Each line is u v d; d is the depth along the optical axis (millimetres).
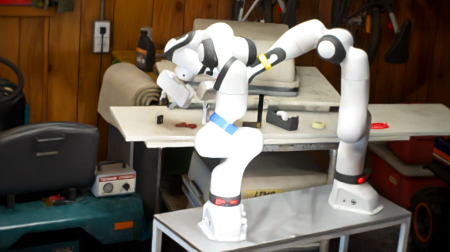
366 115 4275
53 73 6360
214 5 6501
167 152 5970
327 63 6834
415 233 6119
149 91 5296
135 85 5324
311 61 6799
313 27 4272
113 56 6429
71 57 6360
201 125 4665
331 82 6885
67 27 6294
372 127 4810
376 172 6976
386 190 6861
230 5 6530
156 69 5597
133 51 6299
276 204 4379
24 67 6299
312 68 5481
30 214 4648
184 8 6458
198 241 3986
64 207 4734
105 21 6315
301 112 4949
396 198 6735
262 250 4026
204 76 4941
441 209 5866
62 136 4598
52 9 6212
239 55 3977
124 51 6284
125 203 4850
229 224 4004
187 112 4821
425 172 6566
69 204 4764
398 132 4784
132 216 4829
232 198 4042
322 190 4563
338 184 4381
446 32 6999
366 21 6163
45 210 4690
